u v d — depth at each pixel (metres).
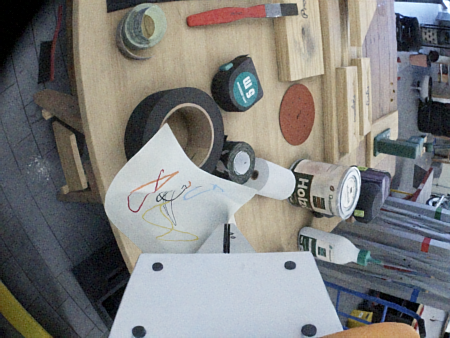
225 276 0.145
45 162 0.741
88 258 0.953
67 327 0.893
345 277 1.397
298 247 0.704
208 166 0.363
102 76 0.251
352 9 0.544
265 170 0.468
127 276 0.864
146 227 0.265
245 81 0.390
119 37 0.241
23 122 0.619
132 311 0.113
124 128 0.297
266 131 0.520
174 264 0.148
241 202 0.275
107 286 0.822
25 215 0.701
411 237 1.131
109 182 0.298
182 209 0.251
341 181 0.547
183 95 0.303
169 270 0.143
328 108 0.653
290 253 0.169
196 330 0.110
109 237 1.050
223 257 0.159
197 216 0.251
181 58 0.334
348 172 0.568
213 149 0.364
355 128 0.703
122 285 0.846
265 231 0.586
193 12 0.320
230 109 0.404
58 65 0.668
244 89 0.393
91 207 0.954
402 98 4.053
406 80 4.100
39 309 0.773
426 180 3.814
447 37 3.840
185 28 0.320
